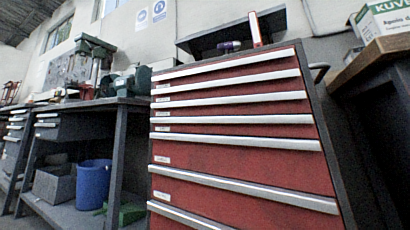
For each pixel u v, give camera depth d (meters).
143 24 1.920
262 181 0.507
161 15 1.769
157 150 0.765
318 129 0.465
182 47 1.262
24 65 4.570
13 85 3.948
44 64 3.812
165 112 0.793
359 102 0.689
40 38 4.693
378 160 0.687
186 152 0.678
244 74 0.623
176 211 0.620
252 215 0.500
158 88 0.861
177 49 1.508
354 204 0.693
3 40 6.533
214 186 0.557
